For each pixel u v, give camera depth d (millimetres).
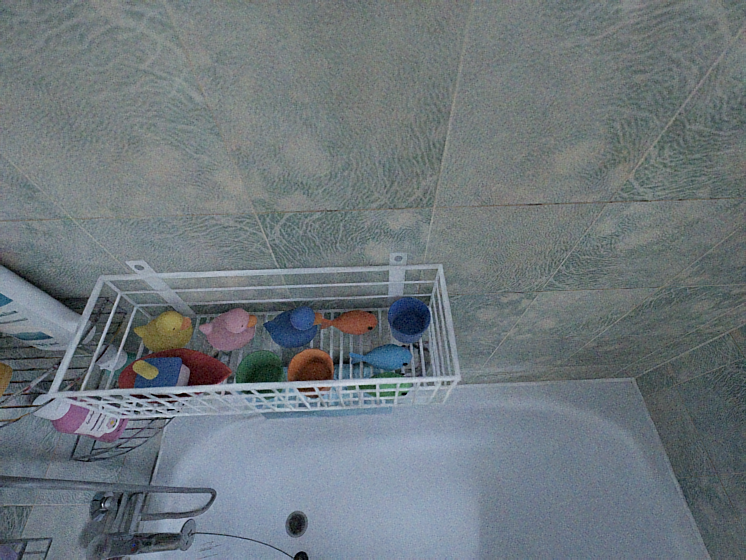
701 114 319
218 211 397
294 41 255
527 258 502
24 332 477
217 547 1067
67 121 299
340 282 535
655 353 878
